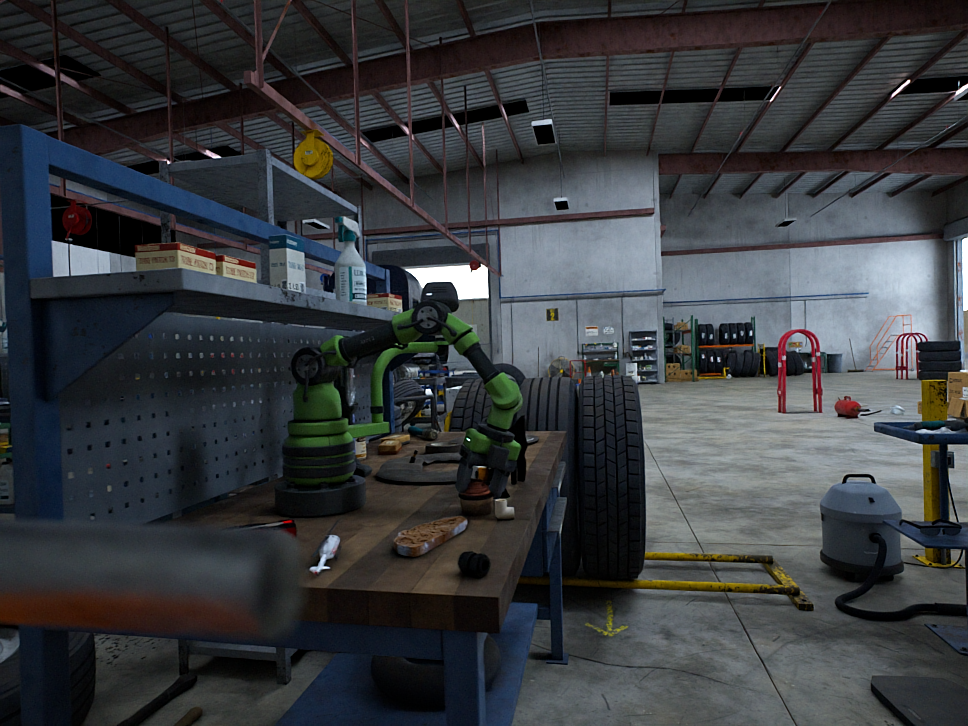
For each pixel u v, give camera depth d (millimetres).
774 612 2618
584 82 16376
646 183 21554
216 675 2239
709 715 1895
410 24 12983
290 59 13874
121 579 99
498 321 22764
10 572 104
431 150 20635
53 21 9587
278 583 101
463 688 746
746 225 26546
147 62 13354
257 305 1075
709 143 20595
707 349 26995
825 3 11909
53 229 18598
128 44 12644
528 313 22525
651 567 3228
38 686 879
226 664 2320
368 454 1871
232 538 101
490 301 22710
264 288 1021
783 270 26271
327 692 1699
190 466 1251
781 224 23499
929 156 19588
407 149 20301
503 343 22742
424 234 23287
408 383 8718
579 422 2771
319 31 12523
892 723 1835
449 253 22667
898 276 25347
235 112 14699
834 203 25796
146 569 99
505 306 22698
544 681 2129
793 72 14784
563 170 22149
